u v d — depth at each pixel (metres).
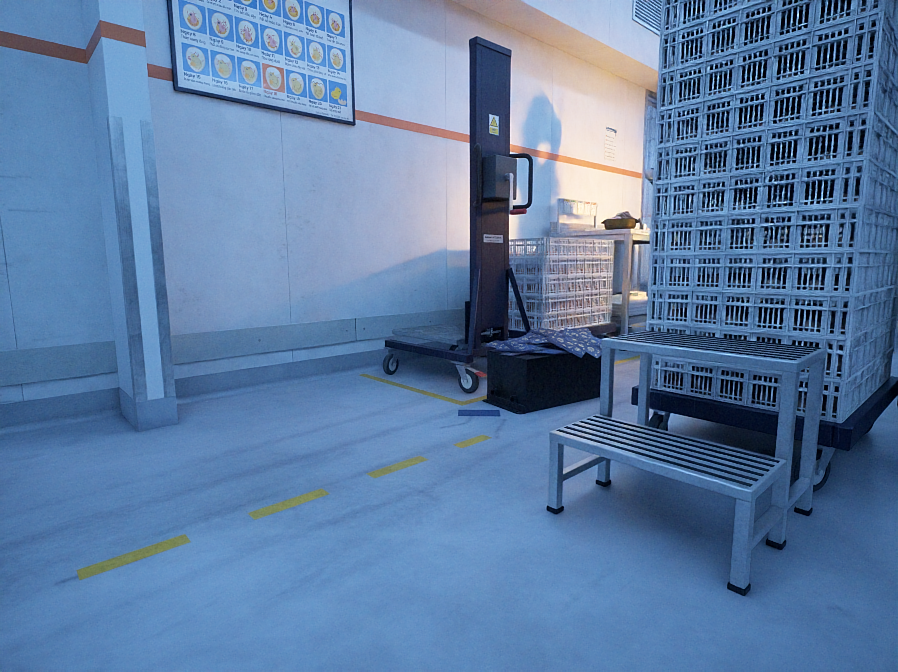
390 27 3.015
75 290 2.125
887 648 0.875
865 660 0.849
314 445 1.862
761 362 1.163
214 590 1.043
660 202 1.689
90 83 2.065
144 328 2.009
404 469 1.642
